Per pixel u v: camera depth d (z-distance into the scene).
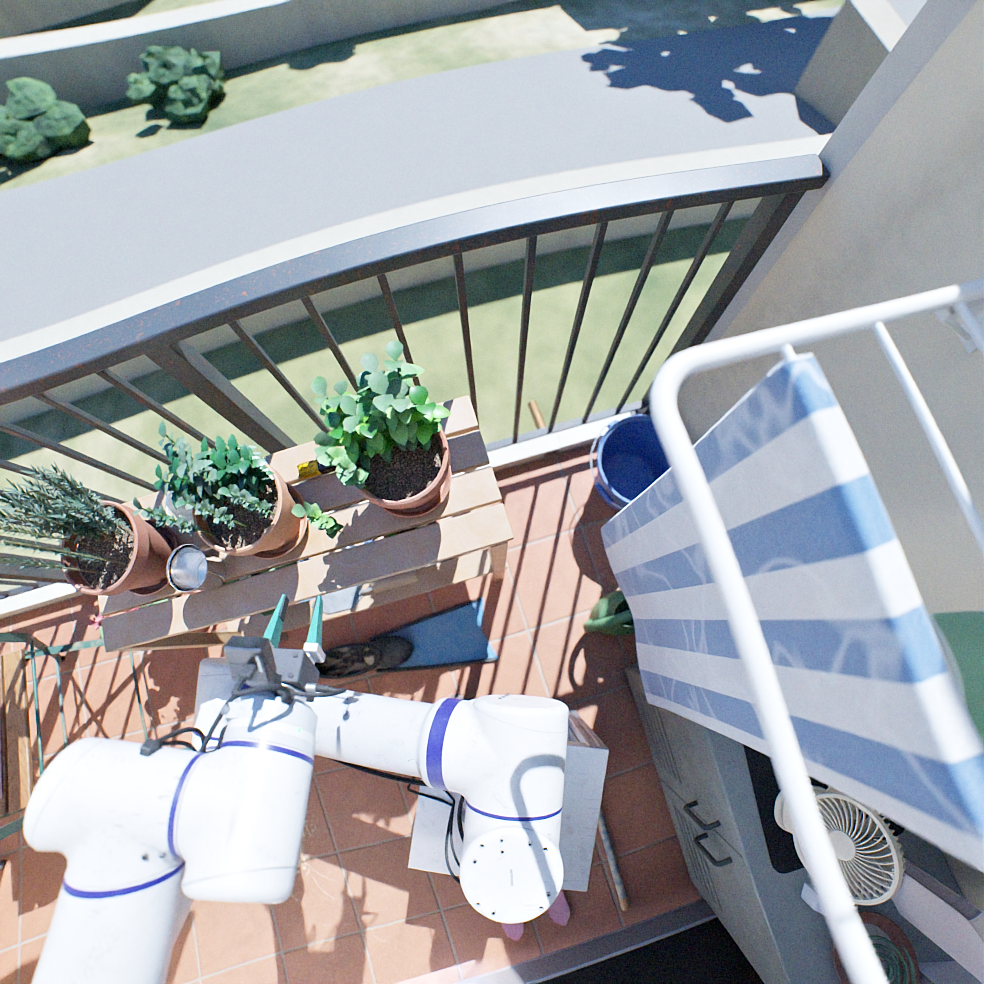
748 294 0.983
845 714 0.375
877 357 0.699
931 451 0.648
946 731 0.286
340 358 0.825
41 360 0.581
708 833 1.007
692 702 0.747
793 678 0.448
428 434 0.678
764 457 0.415
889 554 0.317
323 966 1.249
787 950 0.761
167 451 0.599
